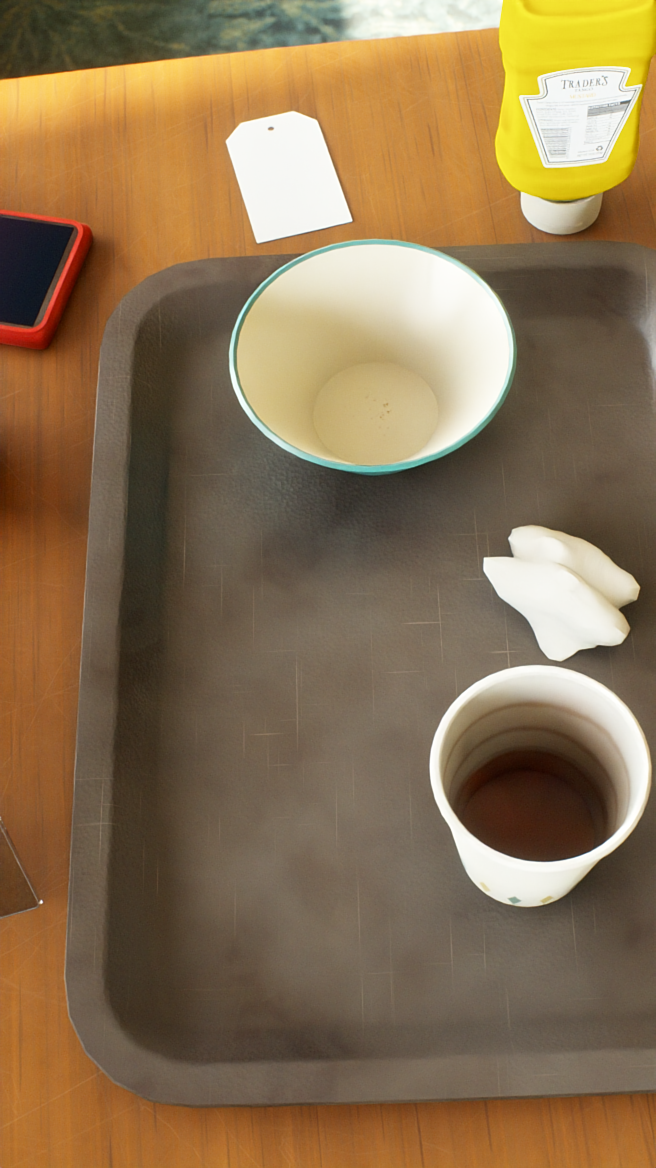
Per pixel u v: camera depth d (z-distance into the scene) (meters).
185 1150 0.595
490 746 0.620
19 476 0.743
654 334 0.751
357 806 0.654
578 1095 0.576
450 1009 0.612
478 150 0.822
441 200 0.807
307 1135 0.595
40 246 0.791
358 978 0.620
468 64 0.852
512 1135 0.591
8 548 0.725
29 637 0.703
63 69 1.895
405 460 0.700
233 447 0.740
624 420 0.734
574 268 0.756
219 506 0.725
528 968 0.617
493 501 0.718
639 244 0.786
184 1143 0.597
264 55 0.865
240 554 0.713
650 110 0.829
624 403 0.738
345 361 0.746
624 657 0.678
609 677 0.674
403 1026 0.609
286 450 0.737
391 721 0.670
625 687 0.671
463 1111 0.596
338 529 0.716
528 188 0.759
